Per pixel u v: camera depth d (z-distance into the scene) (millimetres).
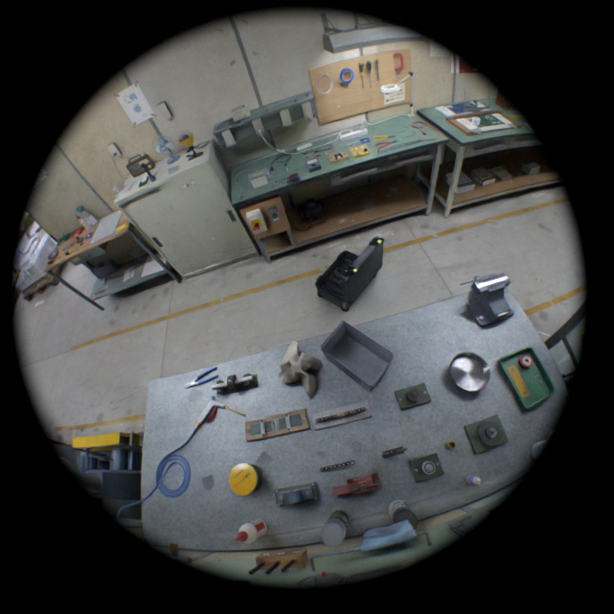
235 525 808
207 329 2350
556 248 1903
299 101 1811
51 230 2363
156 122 1871
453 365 923
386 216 2382
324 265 2427
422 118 2150
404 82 1926
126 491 968
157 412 1123
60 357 2670
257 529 725
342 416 927
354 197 2621
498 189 2220
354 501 777
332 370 1042
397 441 846
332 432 915
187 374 1197
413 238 2344
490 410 815
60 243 2378
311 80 1841
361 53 1721
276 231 2264
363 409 910
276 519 796
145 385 2178
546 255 1899
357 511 758
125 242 2737
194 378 1176
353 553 520
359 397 960
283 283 2429
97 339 2658
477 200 2258
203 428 1035
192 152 2012
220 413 1055
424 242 2288
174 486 925
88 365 2483
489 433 737
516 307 981
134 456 1192
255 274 2584
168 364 2242
